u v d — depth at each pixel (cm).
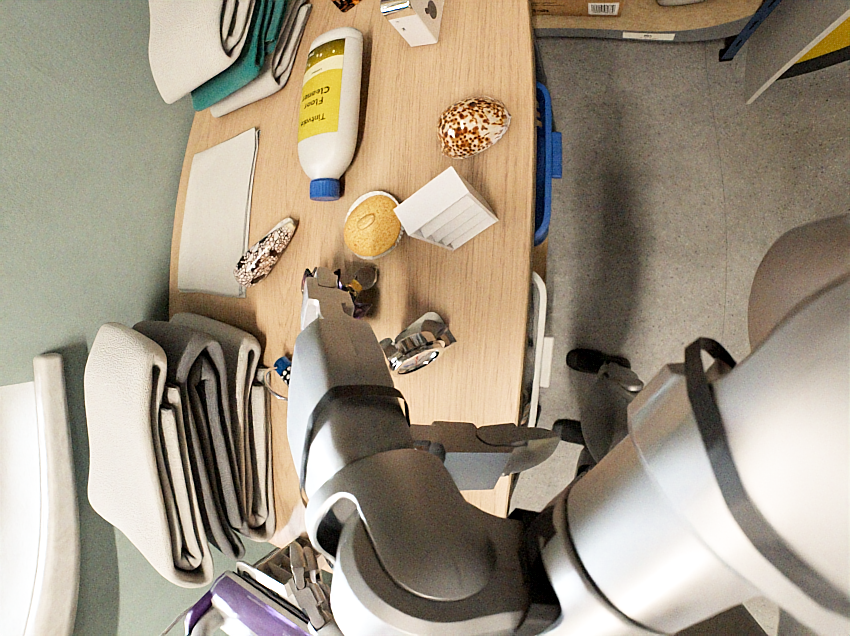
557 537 8.8
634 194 103.1
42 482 35.7
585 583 7.4
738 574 5.3
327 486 11.3
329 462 12.6
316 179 37.0
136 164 44.5
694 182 95.4
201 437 36.3
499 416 35.6
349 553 8.9
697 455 6.2
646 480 7.5
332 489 11.1
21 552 38.8
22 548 38.7
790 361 5.1
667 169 98.3
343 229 40.5
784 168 82.4
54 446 35.5
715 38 78.2
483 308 35.5
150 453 28.7
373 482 10.9
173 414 31.5
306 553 38.1
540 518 9.9
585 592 7.3
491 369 35.6
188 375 35.3
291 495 46.5
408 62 36.5
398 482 11.0
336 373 14.2
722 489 5.3
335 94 34.0
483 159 34.5
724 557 5.3
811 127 79.2
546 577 8.8
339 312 18.7
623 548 7.1
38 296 34.6
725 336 95.4
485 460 16.4
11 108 32.9
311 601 29.9
